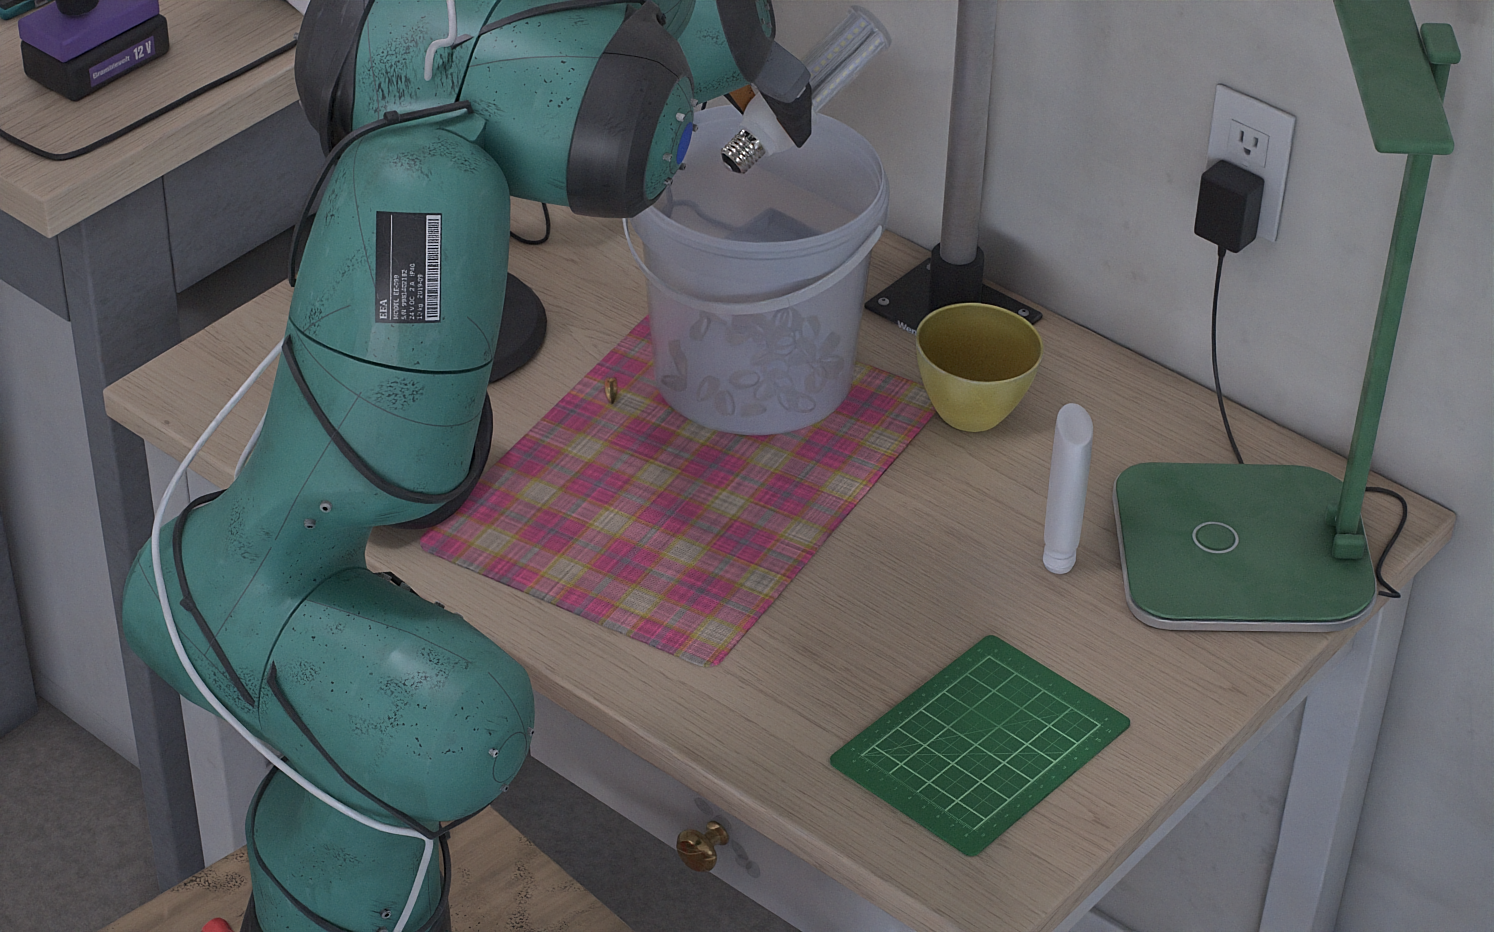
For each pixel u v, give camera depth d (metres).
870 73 2.482
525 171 1.551
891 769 2.052
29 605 3.051
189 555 1.595
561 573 2.203
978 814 2.021
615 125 1.527
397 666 1.546
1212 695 2.120
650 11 1.577
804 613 2.178
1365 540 2.203
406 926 1.701
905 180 2.518
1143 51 2.271
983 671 2.130
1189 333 2.384
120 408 2.358
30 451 2.877
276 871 1.662
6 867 2.954
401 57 1.541
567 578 2.199
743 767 2.055
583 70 1.533
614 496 2.272
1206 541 2.223
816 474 2.298
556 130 1.533
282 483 1.541
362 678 1.547
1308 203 2.236
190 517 1.622
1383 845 2.522
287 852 1.645
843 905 2.054
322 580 1.589
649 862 2.983
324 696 1.554
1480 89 2.078
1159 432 2.350
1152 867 2.744
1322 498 2.265
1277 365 2.337
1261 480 2.279
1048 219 2.428
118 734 3.058
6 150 2.376
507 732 1.556
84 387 2.511
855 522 2.258
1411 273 2.202
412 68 1.539
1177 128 2.287
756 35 1.930
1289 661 2.149
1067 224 2.416
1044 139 2.387
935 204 2.508
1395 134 1.862
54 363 2.755
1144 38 2.264
